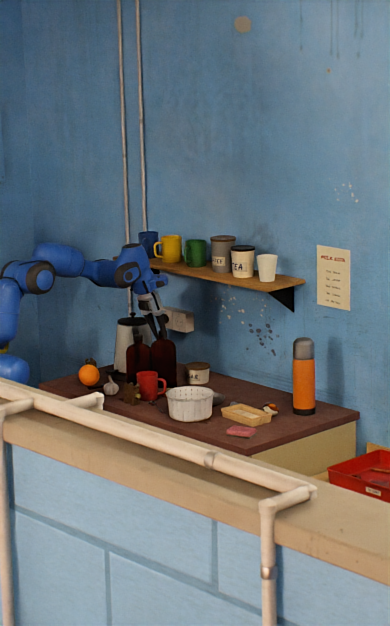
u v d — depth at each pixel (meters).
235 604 1.688
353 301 5.012
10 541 1.996
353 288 5.001
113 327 6.020
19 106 6.162
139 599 1.819
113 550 1.845
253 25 5.130
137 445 1.839
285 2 5.000
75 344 6.234
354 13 4.786
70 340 6.255
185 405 4.980
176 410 5.002
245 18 5.152
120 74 5.673
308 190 5.075
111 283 5.201
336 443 5.025
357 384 5.067
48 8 5.961
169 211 5.634
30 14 6.056
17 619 2.037
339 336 5.089
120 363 5.511
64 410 1.937
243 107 5.237
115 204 5.868
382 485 4.729
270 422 4.985
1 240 6.207
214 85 5.327
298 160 5.085
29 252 6.315
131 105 5.688
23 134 6.198
